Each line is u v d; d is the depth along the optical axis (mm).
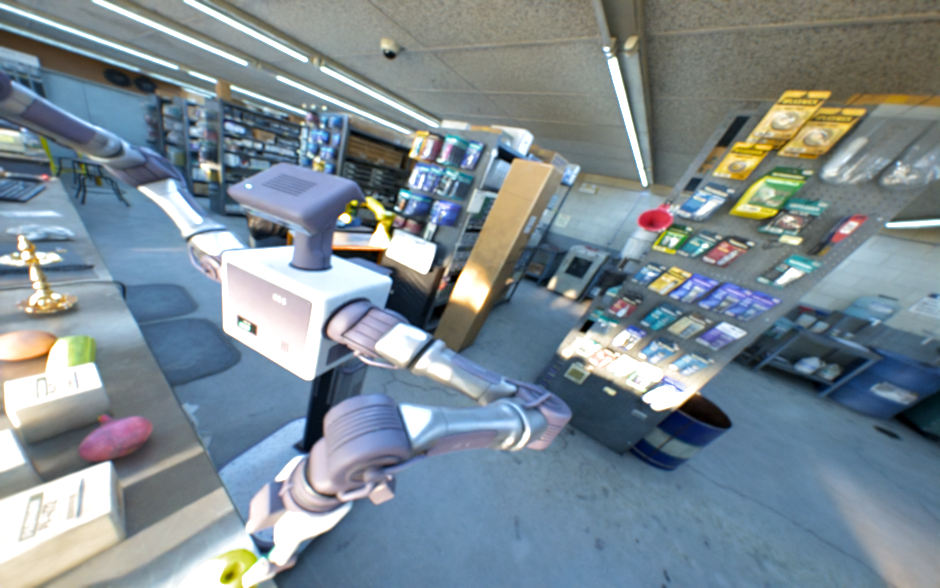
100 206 3702
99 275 890
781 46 1025
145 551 353
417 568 999
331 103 4163
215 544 374
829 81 1144
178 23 2333
